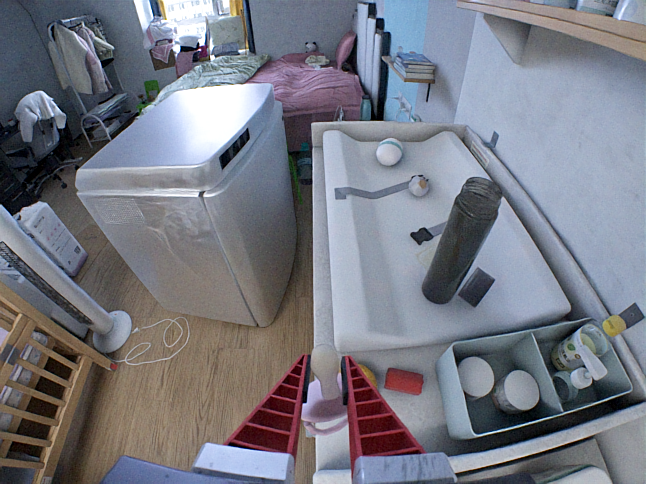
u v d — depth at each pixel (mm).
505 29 520
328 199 632
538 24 334
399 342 435
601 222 407
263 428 82
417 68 1096
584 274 451
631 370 303
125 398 1124
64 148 2513
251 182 929
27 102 1792
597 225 417
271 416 92
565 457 347
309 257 1735
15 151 1946
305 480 920
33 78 2574
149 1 2852
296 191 2190
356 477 63
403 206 665
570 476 265
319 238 640
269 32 3109
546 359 407
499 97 696
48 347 861
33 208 1325
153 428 1039
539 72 519
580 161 447
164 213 848
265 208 1086
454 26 868
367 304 444
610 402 331
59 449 766
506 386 348
